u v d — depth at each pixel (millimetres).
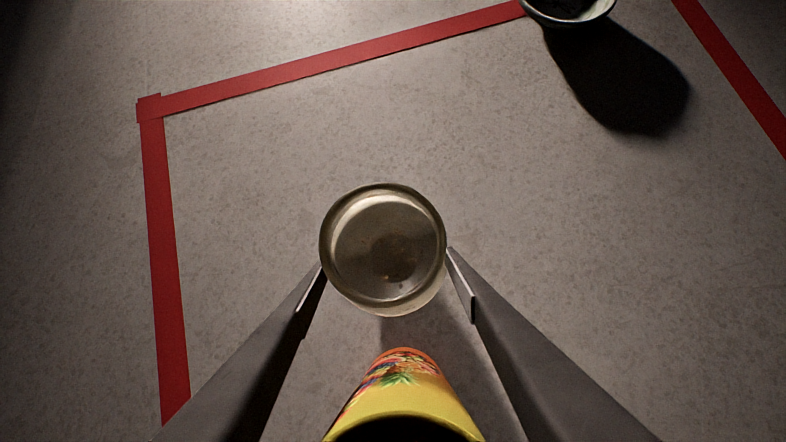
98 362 214
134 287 227
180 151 257
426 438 187
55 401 209
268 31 287
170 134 262
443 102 257
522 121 249
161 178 251
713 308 205
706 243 216
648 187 229
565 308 209
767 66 252
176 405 204
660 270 213
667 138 239
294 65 275
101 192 250
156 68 282
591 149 240
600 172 234
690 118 243
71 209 247
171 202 244
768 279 208
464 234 226
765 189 224
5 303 229
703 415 189
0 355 219
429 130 251
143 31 294
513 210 229
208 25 293
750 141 235
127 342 217
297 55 278
